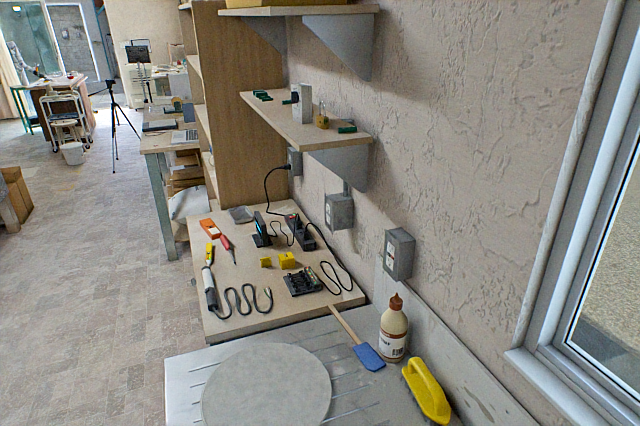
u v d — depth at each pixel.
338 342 1.091
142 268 3.022
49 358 2.246
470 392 0.827
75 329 2.449
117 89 10.343
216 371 0.997
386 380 0.977
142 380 2.097
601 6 0.468
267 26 1.532
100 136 6.351
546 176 0.580
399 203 0.999
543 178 0.585
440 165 0.813
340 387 0.961
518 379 0.708
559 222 0.606
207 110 1.660
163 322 2.488
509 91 0.616
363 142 1.024
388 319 0.977
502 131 0.643
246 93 1.604
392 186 1.018
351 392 0.948
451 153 0.774
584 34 0.492
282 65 1.769
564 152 0.546
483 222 0.722
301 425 0.862
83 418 1.907
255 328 1.170
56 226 3.658
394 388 0.956
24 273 2.997
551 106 0.552
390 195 1.036
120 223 3.683
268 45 1.631
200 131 2.675
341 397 0.937
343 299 1.253
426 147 0.848
